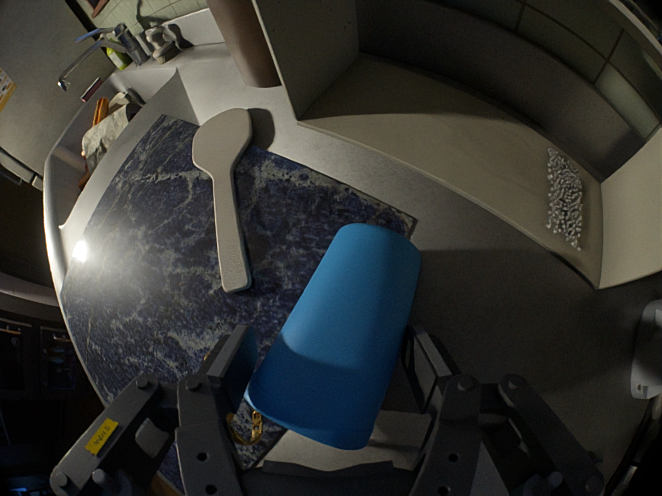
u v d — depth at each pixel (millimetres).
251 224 175
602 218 116
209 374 65
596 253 109
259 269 162
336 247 112
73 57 373
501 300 127
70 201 356
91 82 524
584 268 110
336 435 68
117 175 239
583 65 78
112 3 247
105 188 239
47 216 284
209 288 163
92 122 557
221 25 156
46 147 463
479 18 119
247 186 187
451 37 155
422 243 151
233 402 69
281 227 170
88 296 183
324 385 78
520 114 174
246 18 146
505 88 163
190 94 266
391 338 88
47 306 533
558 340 104
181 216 190
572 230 123
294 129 202
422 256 148
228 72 267
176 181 206
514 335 117
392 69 208
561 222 123
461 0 119
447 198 158
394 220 158
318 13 134
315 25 141
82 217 234
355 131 183
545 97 134
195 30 305
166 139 236
